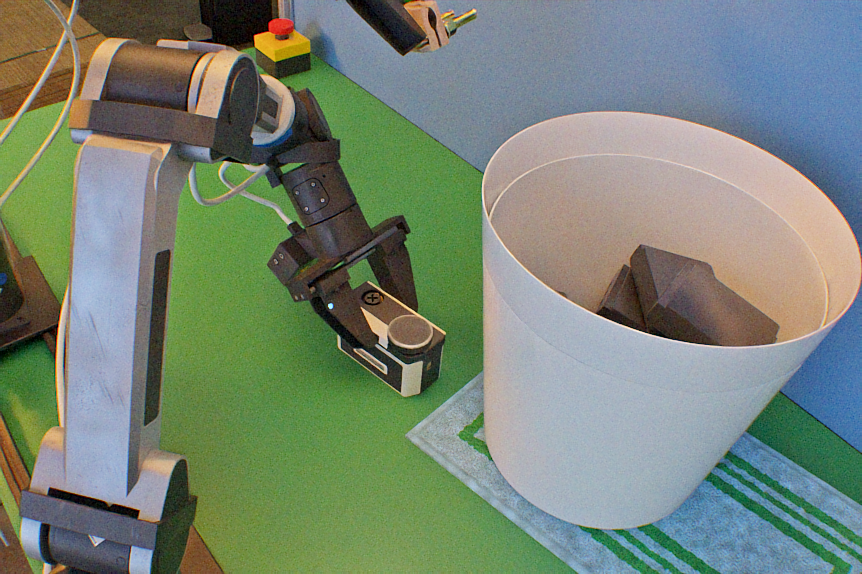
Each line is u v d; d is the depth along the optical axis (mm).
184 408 741
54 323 776
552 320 497
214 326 825
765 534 672
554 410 560
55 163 1032
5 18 2512
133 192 414
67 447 452
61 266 879
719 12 688
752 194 646
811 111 656
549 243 718
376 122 1157
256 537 646
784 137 688
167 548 467
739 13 672
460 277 909
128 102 447
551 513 667
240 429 728
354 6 602
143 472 457
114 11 3337
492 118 1010
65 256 892
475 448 725
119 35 3154
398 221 784
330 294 719
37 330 767
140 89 444
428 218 989
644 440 541
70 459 454
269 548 639
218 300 855
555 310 488
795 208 613
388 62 1148
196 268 891
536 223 693
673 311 580
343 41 1224
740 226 664
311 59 1300
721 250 687
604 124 660
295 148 694
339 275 720
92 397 442
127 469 450
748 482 713
